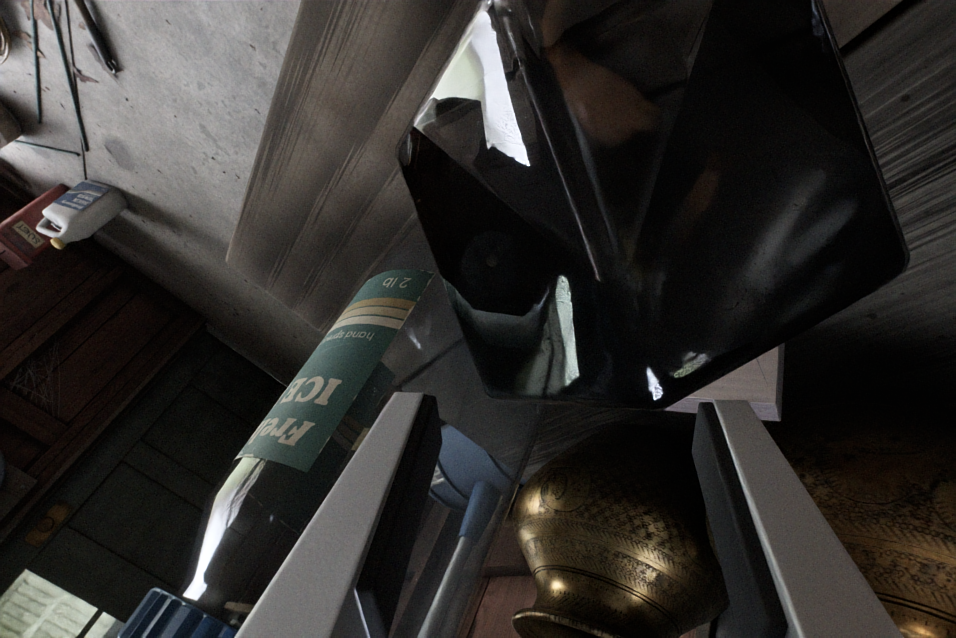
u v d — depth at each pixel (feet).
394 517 0.212
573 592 0.852
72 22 4.894
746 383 0.521
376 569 0.192
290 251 1.103
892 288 0.645
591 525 0.845
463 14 0.619
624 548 0.824
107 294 7.996
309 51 0.740
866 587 0.167
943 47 0.471
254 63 4.382
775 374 0.511
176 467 7.670
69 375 7.435
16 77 5.846
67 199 6.485
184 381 8.129
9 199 7.835
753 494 0.202
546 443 1.238
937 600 0.534
